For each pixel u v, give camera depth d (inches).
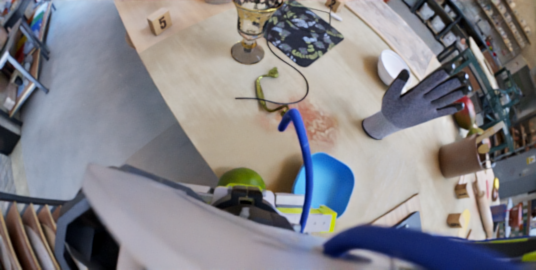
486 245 3.58
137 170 2.35
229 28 15.78
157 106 43.04
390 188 14.15
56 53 39.41
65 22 43.80
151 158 39.32
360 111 15.71
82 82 39.83
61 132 34.37
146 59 13.38
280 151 13.27
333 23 18.97
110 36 46.08
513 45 40.86
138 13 14.79
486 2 44.47
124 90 42.29
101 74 41.96
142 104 42.36
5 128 18.65
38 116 32.39
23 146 27.63
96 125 38.00
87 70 41.18
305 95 14.83
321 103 15.09
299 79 15.37
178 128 42.61
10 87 19.55
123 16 14.38
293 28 17.13
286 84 14.97
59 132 34.15
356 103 15.88
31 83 26.66
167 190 2.14
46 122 33.18
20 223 10.04
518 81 48.55
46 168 30.01
